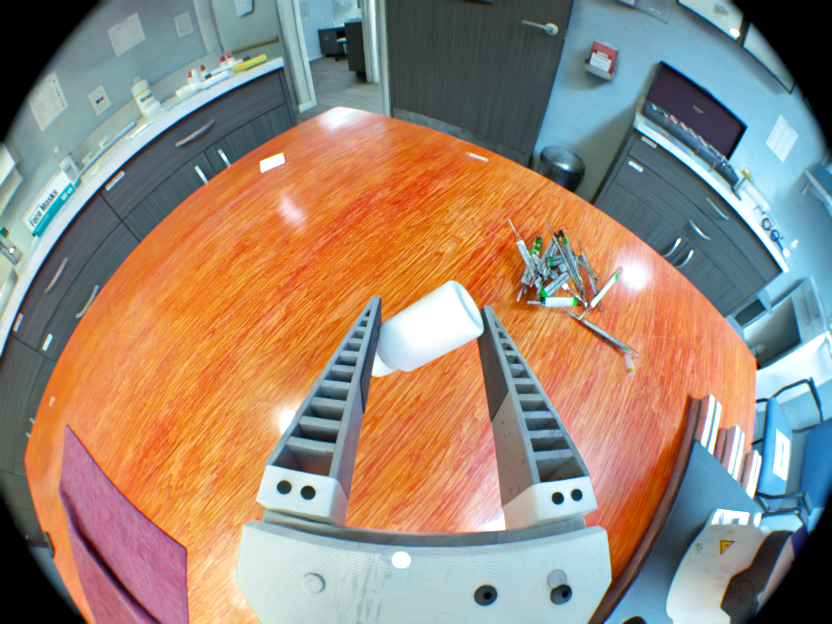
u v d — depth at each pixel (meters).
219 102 0.456
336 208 0.413
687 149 0.546
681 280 0.366
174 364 0.290
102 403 0.248
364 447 0.259
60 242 0.251
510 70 0.948
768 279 0.451
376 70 2.440
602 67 0.662
